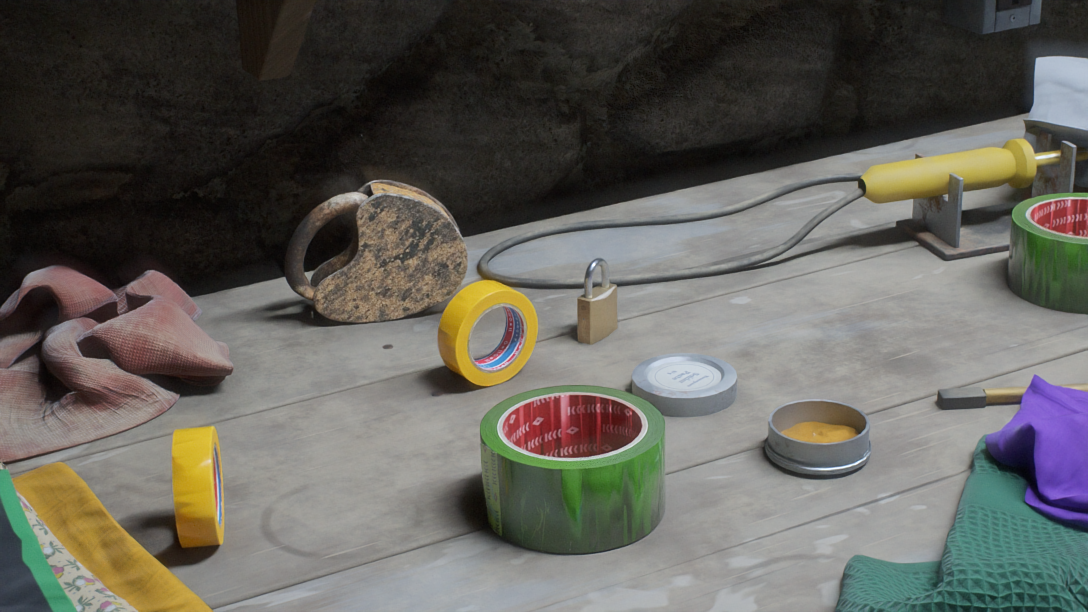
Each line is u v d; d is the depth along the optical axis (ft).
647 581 2.885
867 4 4.770
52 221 3.892
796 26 4.603
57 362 3.466
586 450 3.187
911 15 4.784
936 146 4.767
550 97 4.371
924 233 4.154
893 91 4.838
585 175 4.533
